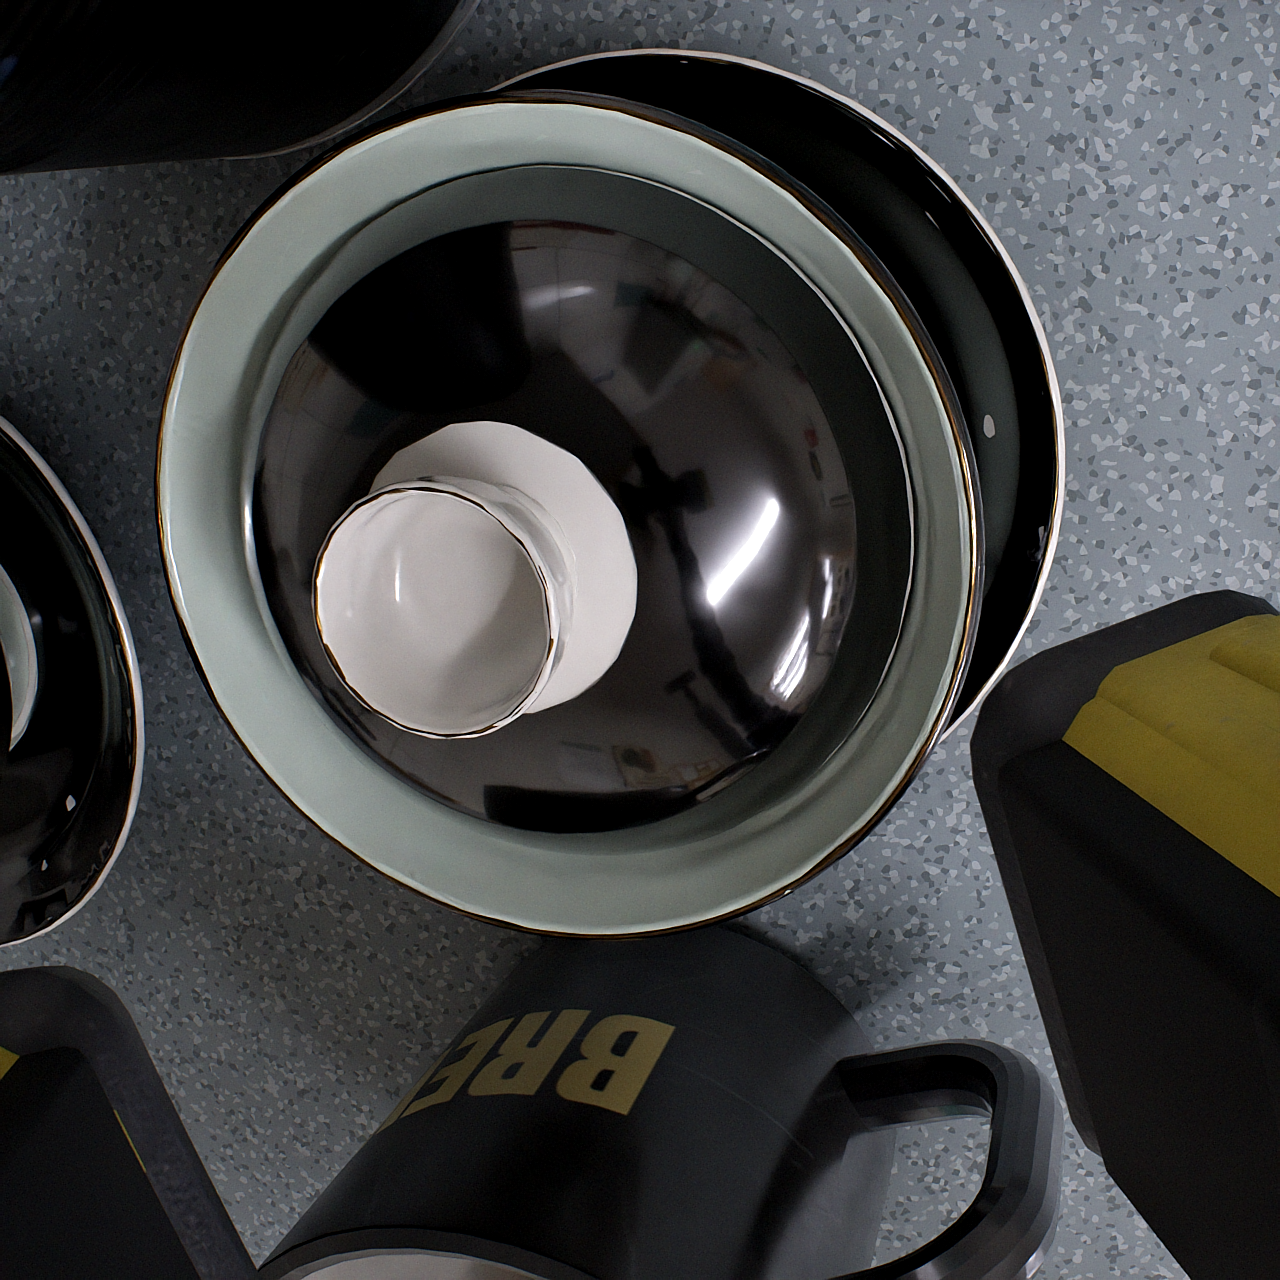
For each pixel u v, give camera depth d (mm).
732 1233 202
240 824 290
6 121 165
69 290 271
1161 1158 53
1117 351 239
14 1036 57
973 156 237
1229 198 231
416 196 189
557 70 220
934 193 216
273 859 290
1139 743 54
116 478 277
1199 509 243
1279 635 56
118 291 269
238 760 286
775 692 179
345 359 177
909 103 236
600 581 172
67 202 267
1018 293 216
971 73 234
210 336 191
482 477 172
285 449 181
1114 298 238
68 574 271
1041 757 58
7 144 171
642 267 173
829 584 177
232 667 202
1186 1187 51
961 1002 270
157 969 302
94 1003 59
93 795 278
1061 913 56
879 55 236
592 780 182
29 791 285
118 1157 56
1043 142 234
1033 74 232
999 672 230
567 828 189
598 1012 239
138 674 259
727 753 182
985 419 230
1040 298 240
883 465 181
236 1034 302
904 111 237
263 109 217
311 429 179
